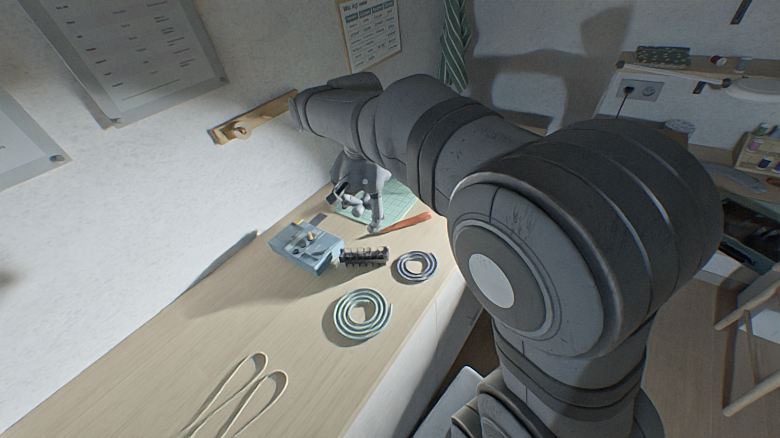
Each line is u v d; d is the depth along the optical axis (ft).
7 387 2.066
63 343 2.235
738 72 3.389
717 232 0.441
